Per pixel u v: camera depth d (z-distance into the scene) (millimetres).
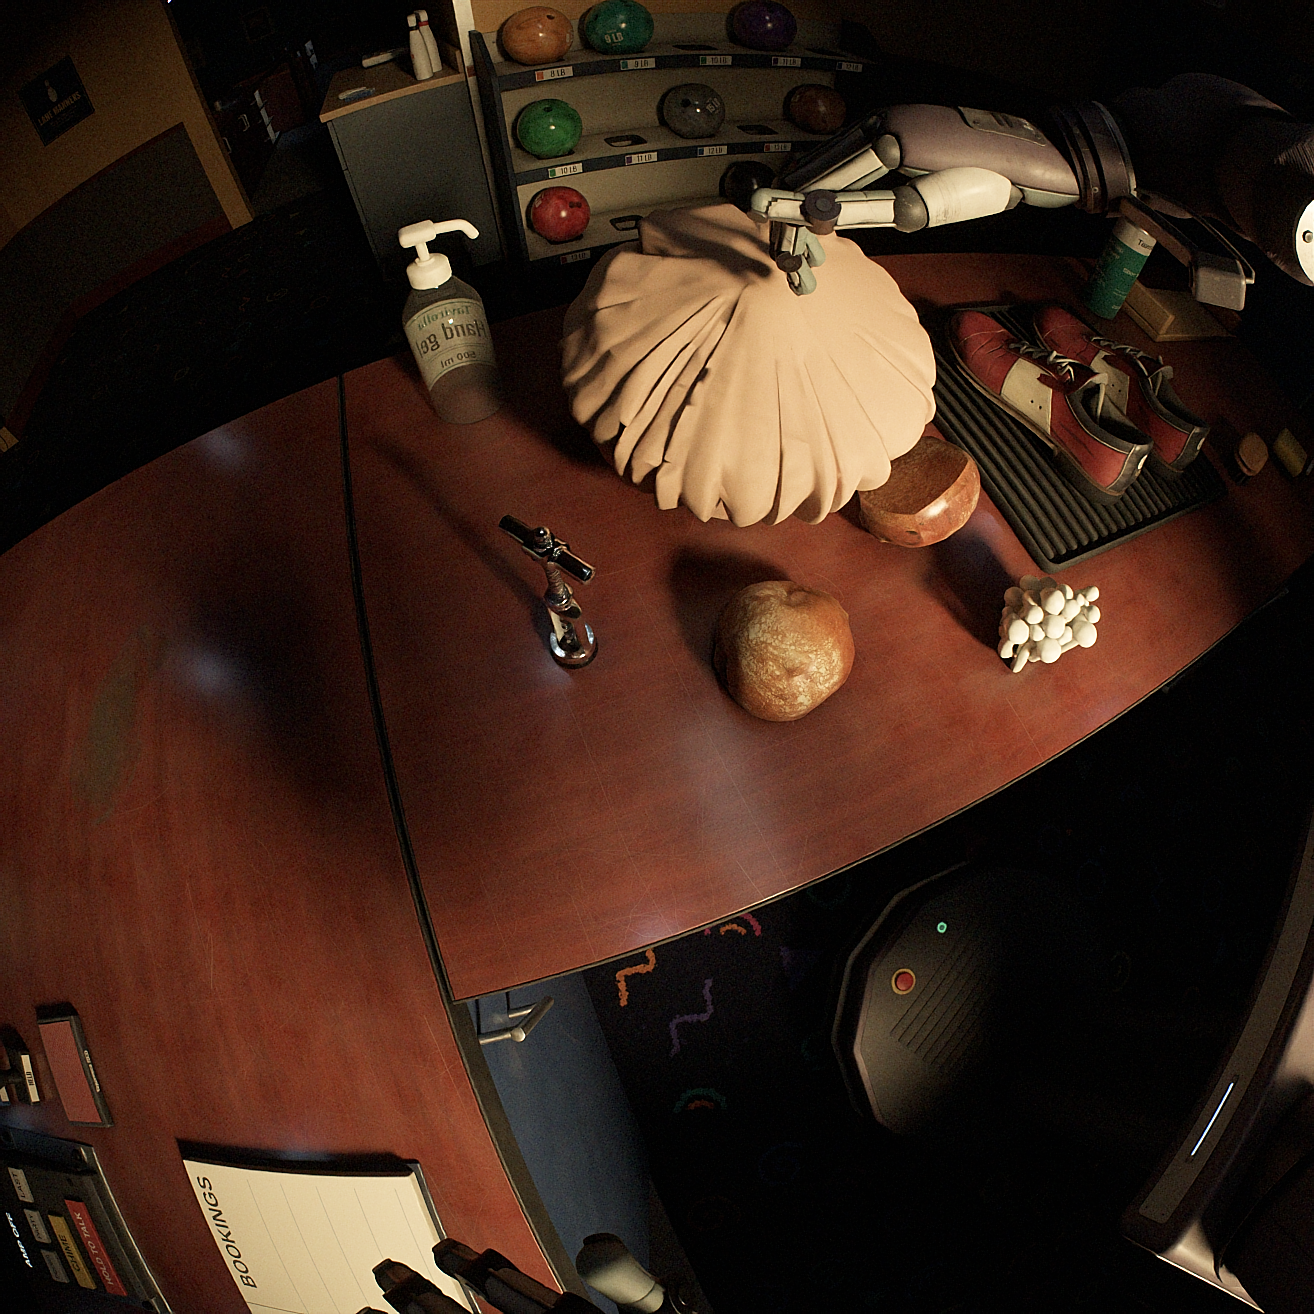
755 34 1204
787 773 387
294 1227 241
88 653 459
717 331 324
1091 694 393
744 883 359
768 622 368
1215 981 897
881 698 405
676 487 363
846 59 1280
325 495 513
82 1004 316
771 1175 894
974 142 165
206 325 2255
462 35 1159
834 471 338
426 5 1545
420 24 1191
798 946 1109
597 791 389
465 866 372
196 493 533
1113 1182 708
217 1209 239
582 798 388
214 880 368
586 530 477
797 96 1501
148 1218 228
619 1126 726
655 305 337
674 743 400
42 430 2121
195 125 2041
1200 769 1159
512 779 395
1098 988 783
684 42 1330
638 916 354
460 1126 296
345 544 487
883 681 410
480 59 1164
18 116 1188
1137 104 111
